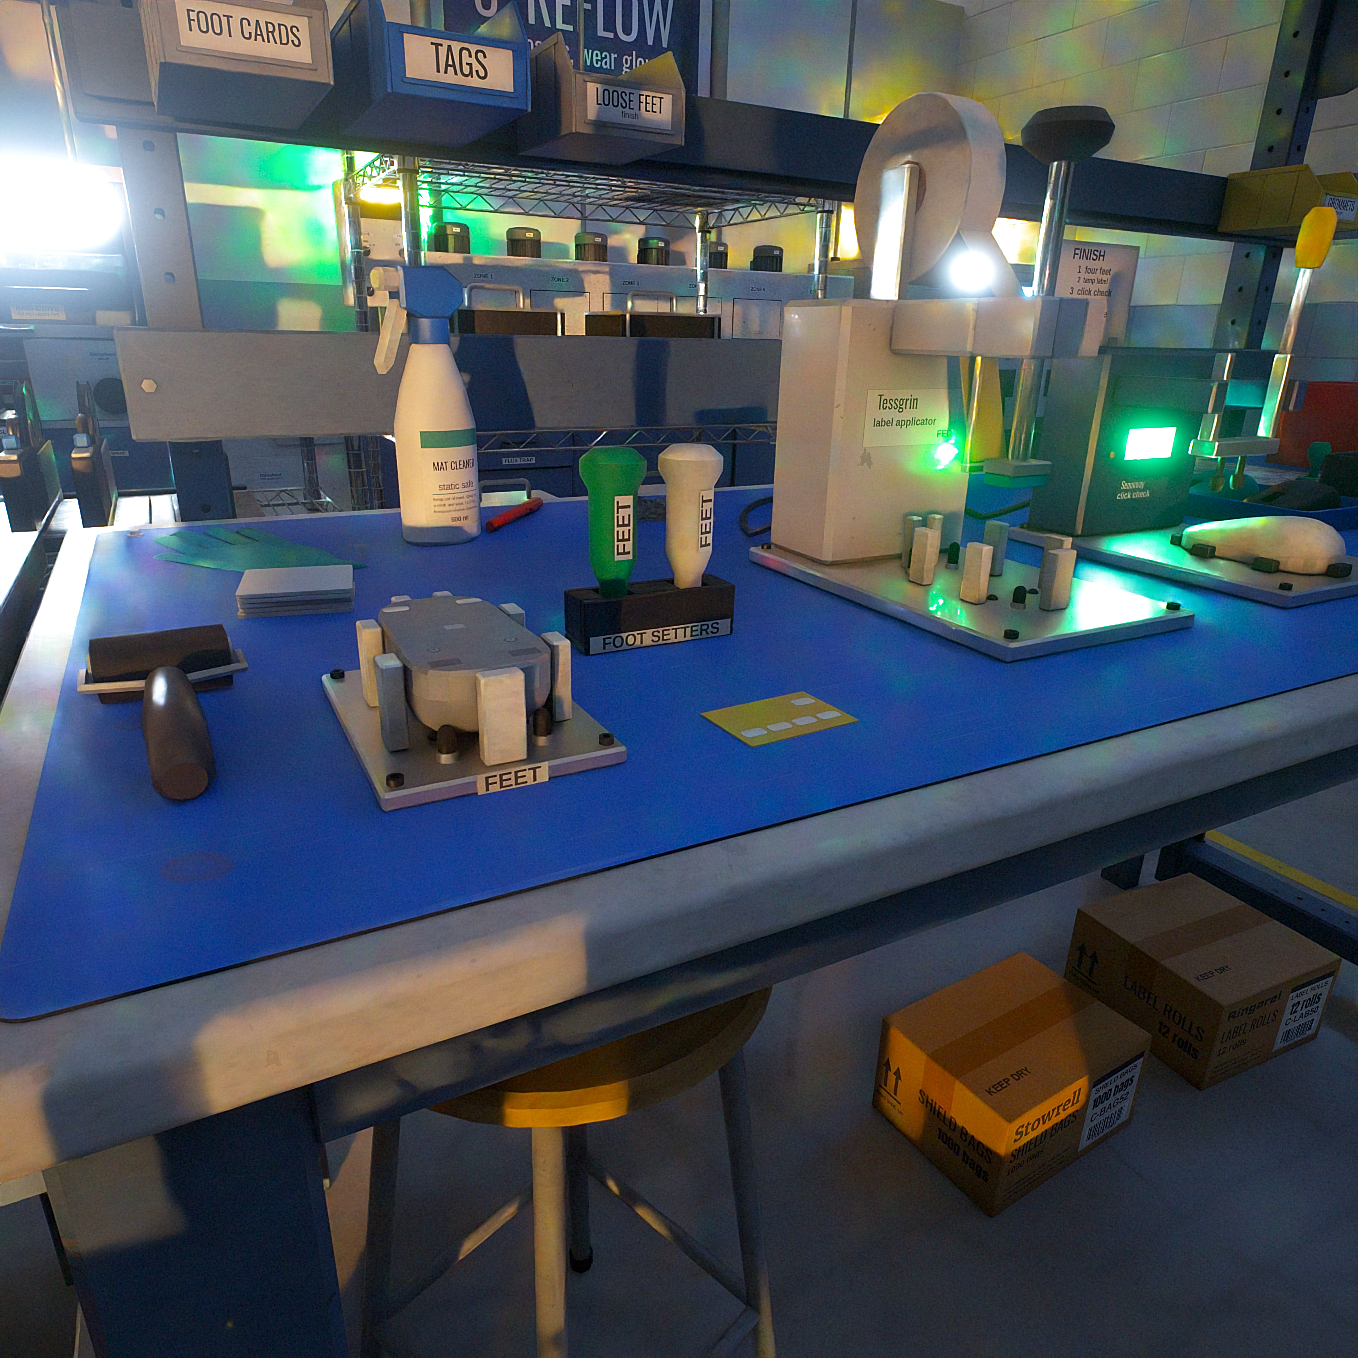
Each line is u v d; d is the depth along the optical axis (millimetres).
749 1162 788
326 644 542
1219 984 1379
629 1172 1237
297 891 305
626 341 996
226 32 590
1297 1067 1442
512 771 374
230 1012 254
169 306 821
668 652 541
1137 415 805
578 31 3908
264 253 3761
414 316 743
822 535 694
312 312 3910
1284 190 1256
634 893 311
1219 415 727
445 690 371
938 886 436
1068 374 802
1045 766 411
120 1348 305
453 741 378
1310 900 1656
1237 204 1312
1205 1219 1188
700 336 1804
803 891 338
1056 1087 1182
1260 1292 1098
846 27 4614
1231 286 1537
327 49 618
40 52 3255
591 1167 995
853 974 1631
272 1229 318
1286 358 747
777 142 989
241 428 850
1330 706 490
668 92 783
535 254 3662
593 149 834
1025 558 795
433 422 757
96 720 432
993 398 632
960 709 467
